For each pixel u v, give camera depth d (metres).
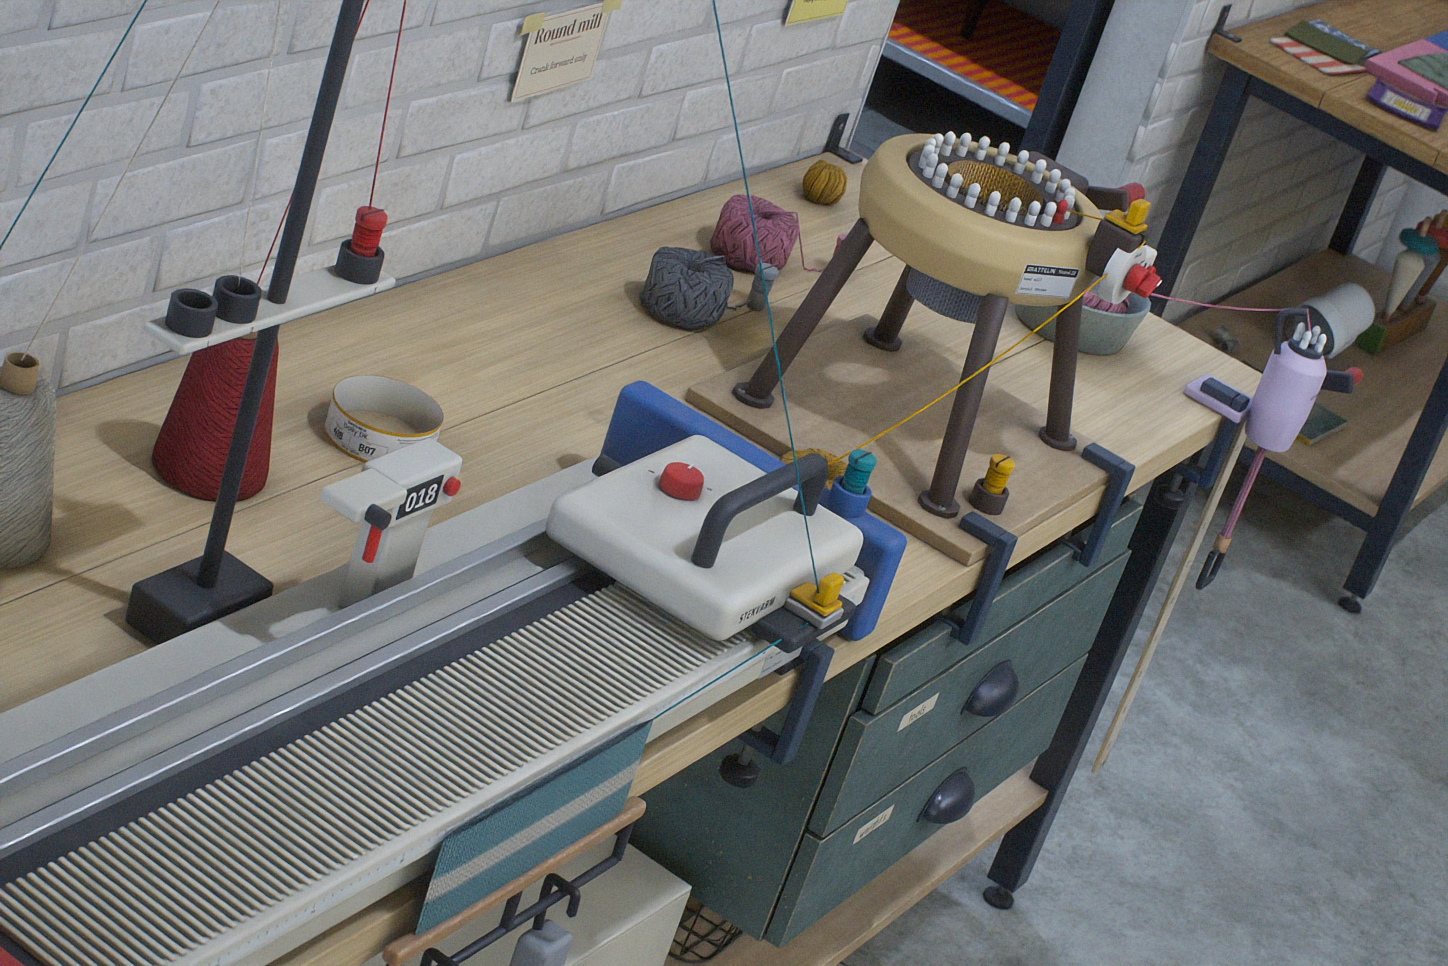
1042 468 2.736
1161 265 4.487
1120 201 2.733
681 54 2.937
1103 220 2.560
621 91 2.871
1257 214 5.013
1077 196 2.669
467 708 1.965
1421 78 4.404
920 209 2.543
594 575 2.186
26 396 2.032
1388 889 3.767
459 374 2.566
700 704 2.163
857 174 3.309
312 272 2.024
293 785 1.829
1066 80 4.290
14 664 1.974
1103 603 3.000
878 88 5.934
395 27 2.474
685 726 2.177
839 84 3.298
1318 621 4.404
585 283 2.817
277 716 1.883
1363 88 4.318
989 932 3.401
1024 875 3.434
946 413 2.776
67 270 2.252
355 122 2.495
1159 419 2.964
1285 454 4.459
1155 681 4.073
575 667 2.055
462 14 2.553
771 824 2.605
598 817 2.044
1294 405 2.983
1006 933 3.410
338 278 2.029
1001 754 2.955
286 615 2.082
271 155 2.411
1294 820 3.851
